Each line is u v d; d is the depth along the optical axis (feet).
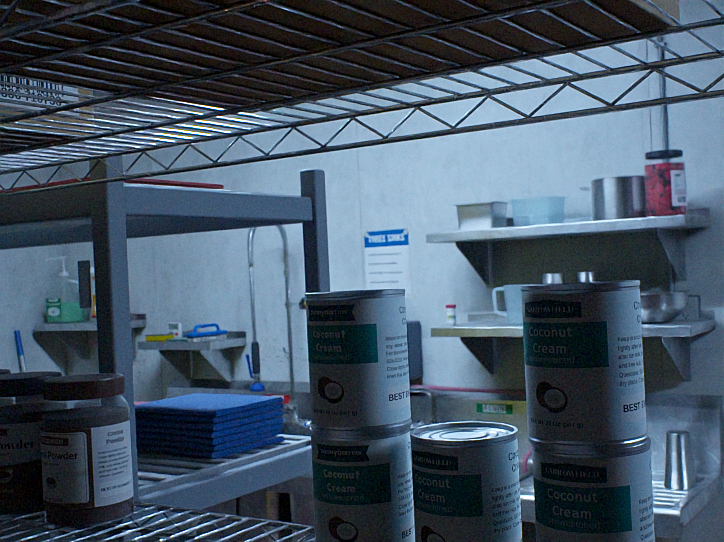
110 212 3.741
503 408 11.348
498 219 10.878
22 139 3.076
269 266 13.583
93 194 3.769
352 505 2.490
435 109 11.968
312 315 2.541
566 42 2.103
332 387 2.497
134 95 2.334
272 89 2.470
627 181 9.783
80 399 3.115
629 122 10.568
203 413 4.585
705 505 9.300
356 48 1.956
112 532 3.760
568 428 2.137
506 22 1.870
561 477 2.155
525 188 11.301
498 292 11.540
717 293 10.082
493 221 10.779
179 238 14.588
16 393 3.305
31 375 3.419
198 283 14.386
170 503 3.976
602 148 10.752
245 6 1.627
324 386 2.513
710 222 10.103
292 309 13.366
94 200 3.766
